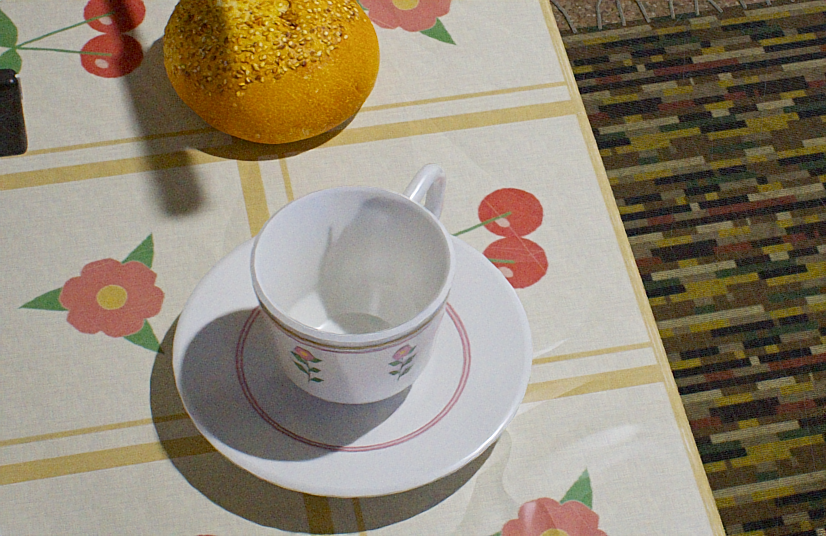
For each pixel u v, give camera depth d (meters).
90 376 0.778
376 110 0.864
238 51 0.833
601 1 2.150
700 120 2.052
